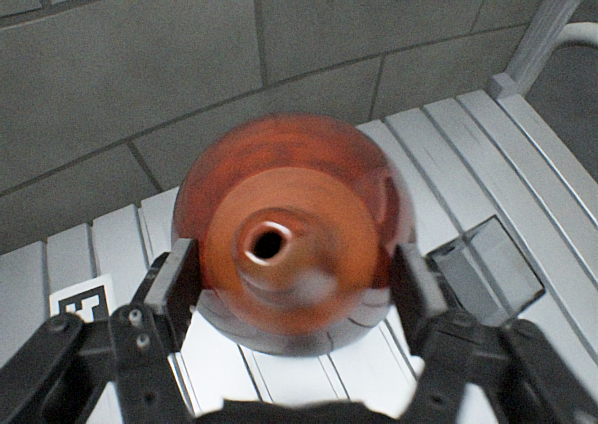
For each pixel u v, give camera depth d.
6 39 0.242
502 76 0.441
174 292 0.095
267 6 0.352
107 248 0.321
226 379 0.268
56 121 0.328
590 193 0.378
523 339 0.078
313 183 0.115
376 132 0.409
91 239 0.334
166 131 0.431
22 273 0.300
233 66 0.401
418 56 0.548
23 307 0.283
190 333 0.286
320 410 0.063
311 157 0.127
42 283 0.298
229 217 0.112
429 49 0.544
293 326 0.109
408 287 0.108
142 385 0.058
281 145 0.133
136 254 0.320
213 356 0.277
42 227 0.441
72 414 0.071
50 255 0.313
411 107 0.675
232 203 0.115
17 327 0.273
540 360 0.071
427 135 0.410
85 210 0.465
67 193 0.419
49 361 0.064
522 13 0.567
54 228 0.457
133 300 0.093
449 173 0.383
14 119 0.298
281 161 0.124
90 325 0.081
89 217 0.482
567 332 0.290
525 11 0.565
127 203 0.504
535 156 0.403
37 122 0.316
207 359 0.275
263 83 0.448
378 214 0.125
